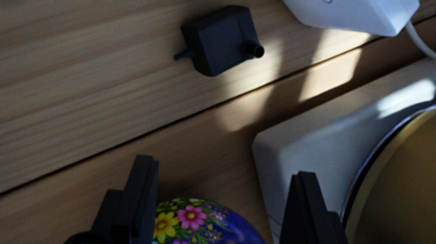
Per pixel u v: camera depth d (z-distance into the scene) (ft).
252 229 1.049
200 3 1.159
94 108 1.104
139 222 0.408
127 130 1.153
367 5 0.976
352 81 1.441
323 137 1.189
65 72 1.055
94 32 1.062
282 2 1.263
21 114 1.034
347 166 1.243
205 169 1.281
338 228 0.469
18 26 0.990
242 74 1.261
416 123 1.210
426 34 1.536
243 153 1.324
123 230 0.397
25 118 1.040
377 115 1.247
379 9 0.967
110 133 1.136
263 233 1.428
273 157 1.162
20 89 1.021
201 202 1.098
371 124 1.245
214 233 0.980
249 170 1.348
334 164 1.220
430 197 1.045
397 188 1.117
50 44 1.027
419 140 1.158
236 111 1.281
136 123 1.160
